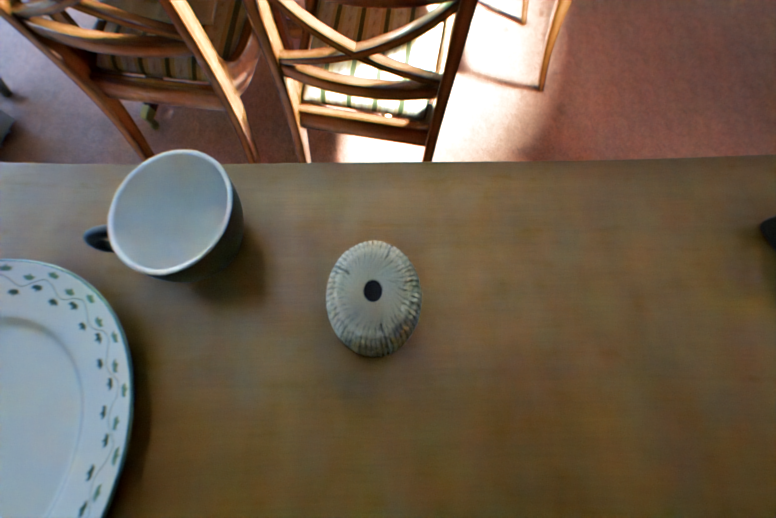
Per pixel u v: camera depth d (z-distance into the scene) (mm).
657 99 1359
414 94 630
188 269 226
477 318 281
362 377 265
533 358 272
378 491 241
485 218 311
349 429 253
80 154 1238
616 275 295
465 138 1288
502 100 1351
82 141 1256
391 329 205
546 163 332
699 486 246
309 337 275
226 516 235
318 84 640
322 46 795
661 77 1395
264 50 598
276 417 255
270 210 311
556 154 1270
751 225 313
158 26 620
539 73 1294
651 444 253
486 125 1309
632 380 268
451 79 586
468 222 310
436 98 638
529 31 1476
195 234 293
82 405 247
